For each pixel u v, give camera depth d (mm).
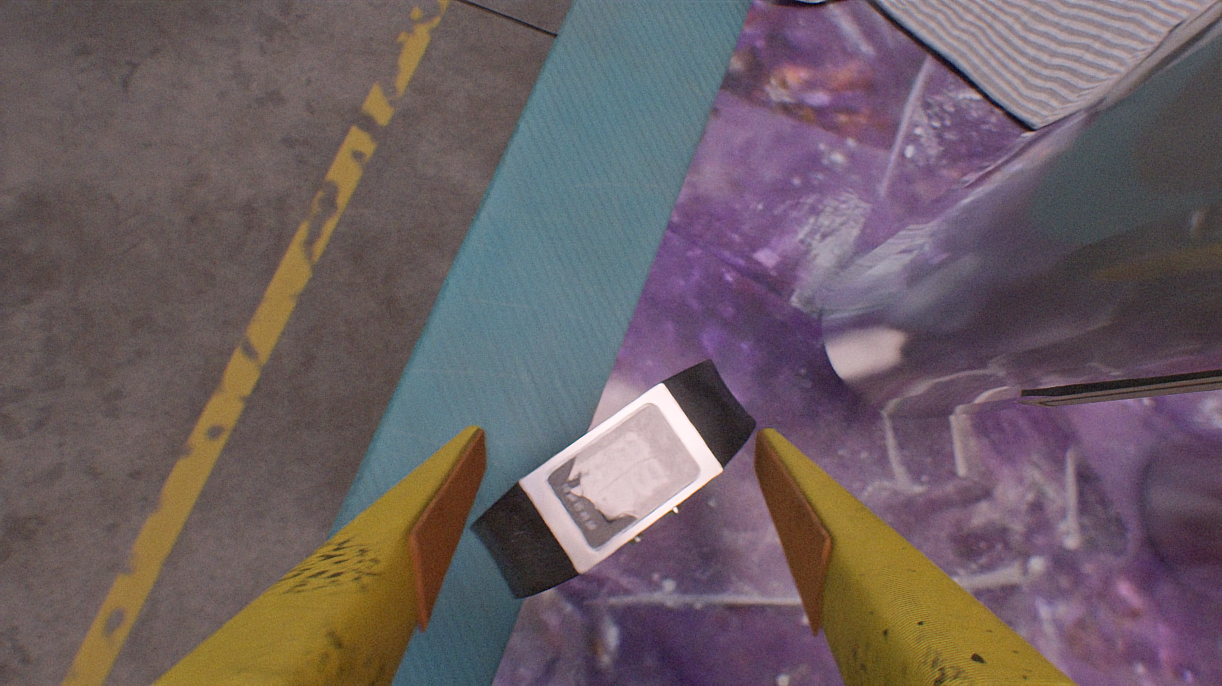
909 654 76
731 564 189
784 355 203
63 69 1020
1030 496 200
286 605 80
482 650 180
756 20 227
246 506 910
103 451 910
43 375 925
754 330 204
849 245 212
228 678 67
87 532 888
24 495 891
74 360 932
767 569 189
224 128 1020
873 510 195
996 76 224
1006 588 193
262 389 944
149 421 923
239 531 902
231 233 987
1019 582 194
